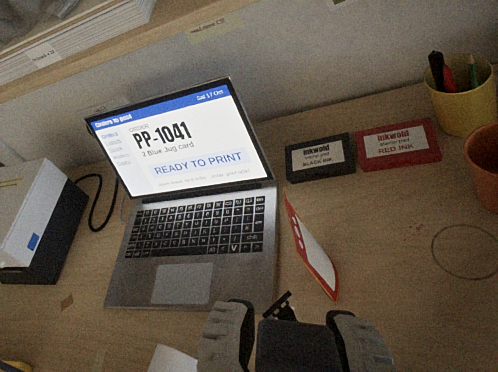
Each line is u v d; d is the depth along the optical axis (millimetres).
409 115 710
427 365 484
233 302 223
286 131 834
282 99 862
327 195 694
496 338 468
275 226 693
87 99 983
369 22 704
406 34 706
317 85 818
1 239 823
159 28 478
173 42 816
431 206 596
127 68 888
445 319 503
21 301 920
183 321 683
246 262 678
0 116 1099
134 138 825
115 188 993
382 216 623
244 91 867
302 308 598
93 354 733
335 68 782
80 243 942
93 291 828
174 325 687
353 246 617
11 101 1045
